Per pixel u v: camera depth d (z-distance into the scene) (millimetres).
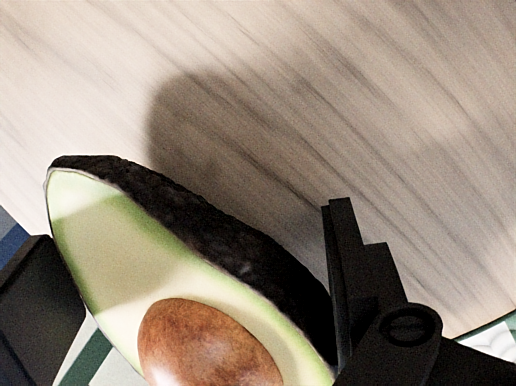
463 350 62
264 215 121
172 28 98
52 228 111
